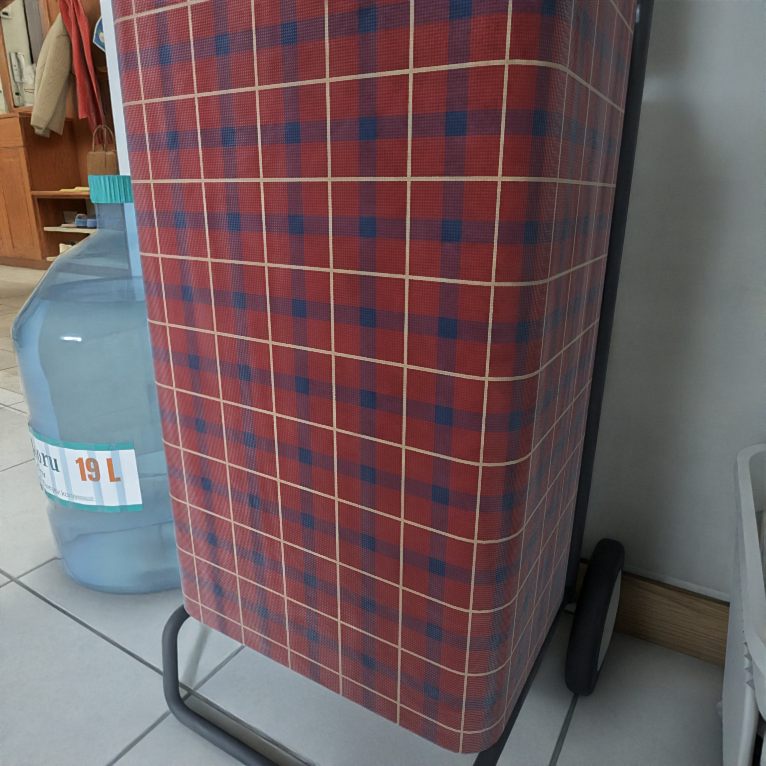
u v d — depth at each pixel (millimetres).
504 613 357
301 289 348
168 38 348
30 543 807
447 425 321
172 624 522
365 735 525
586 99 310
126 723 533
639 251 546
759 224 491
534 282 292
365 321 330
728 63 471
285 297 356
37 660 603
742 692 330
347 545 387
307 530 403
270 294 362
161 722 535
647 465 595
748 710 317
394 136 291
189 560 490
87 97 3272
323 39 296
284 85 315
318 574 410
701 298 529
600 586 514
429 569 356
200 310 399
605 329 488
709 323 531
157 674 589
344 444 364
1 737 515
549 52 257
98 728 527
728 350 529
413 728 403
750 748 326
